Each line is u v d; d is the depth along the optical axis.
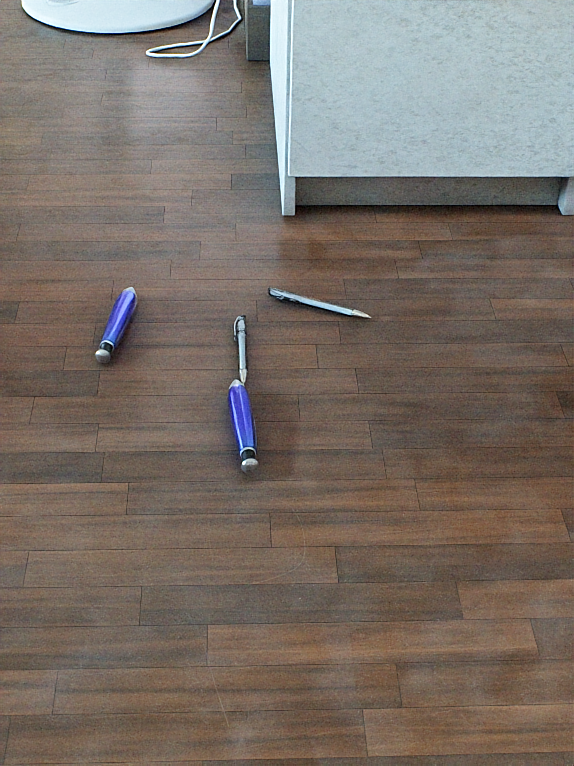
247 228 1.737
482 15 1.586
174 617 1.151
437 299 1.599
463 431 1.381
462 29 1.596
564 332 1.544
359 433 1.375
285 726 1.054
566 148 1.703
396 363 1.483
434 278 1.640
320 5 1.570
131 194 1.810
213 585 1.184
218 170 1.877
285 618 1.152
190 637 1.131
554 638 1.139
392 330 1.539
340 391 1.436
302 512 1.269
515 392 1.441
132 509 1.268
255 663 1.108
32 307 1.565
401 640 1.134
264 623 1.147
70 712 1.060
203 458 1.335
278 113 1.878
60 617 1.147
